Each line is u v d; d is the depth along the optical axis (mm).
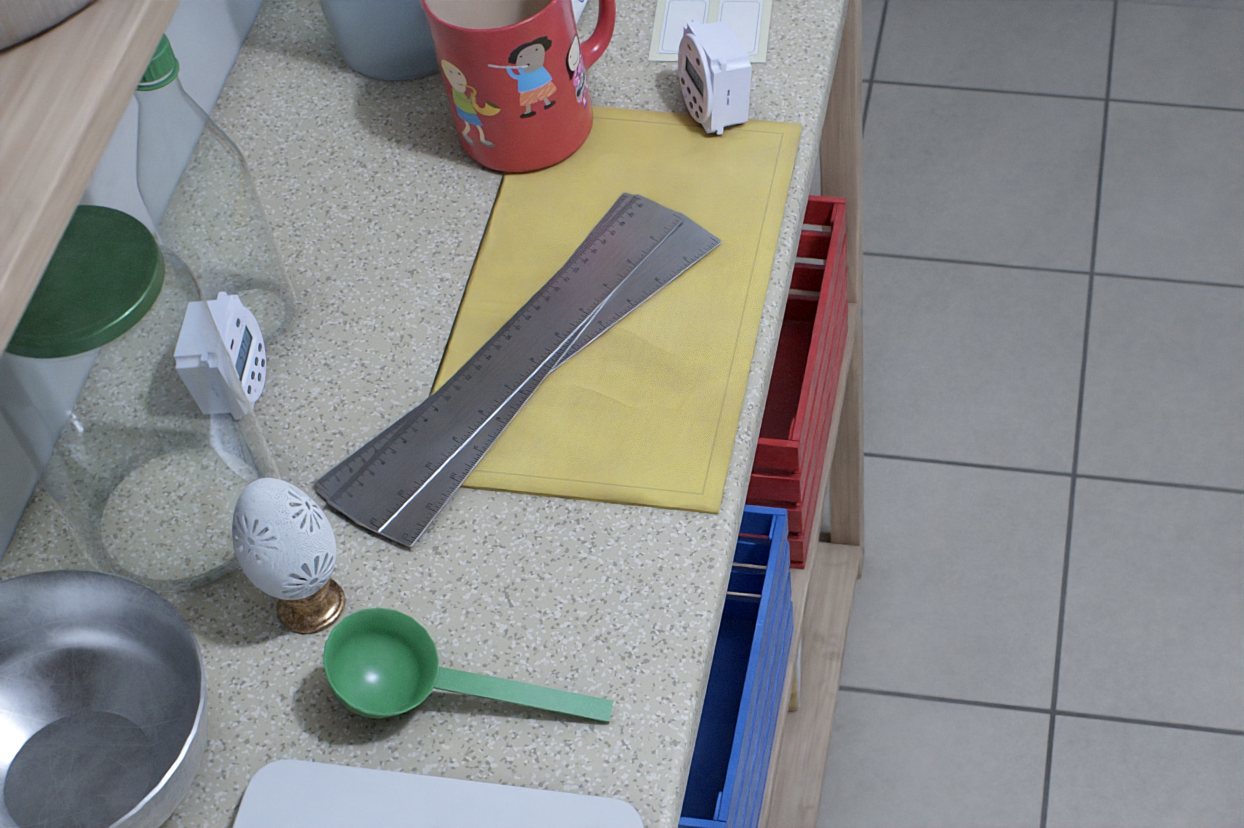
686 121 1323
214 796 1038
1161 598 2170
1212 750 2058
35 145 690
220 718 1066
